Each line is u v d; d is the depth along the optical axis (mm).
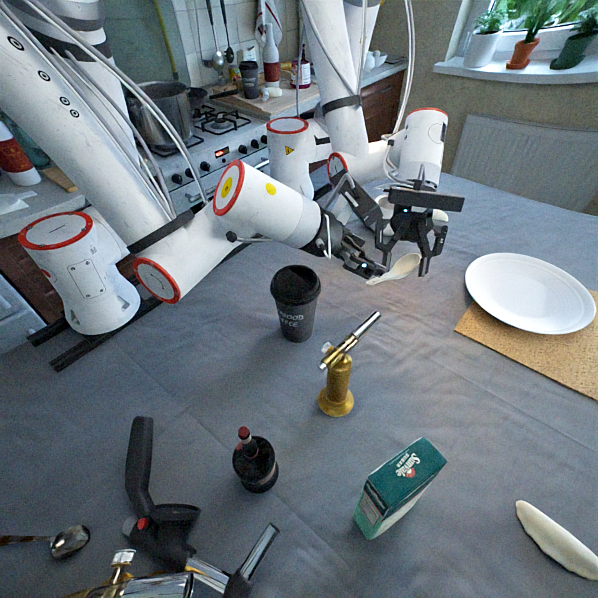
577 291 809
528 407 642
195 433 616
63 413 645
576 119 2043
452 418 629
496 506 534
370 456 586
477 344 741
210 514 530
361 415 635
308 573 481
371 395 662
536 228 1024
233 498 544
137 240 463
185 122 1402
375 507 417
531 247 964
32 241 612
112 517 531
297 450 594
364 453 589
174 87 1454
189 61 1864
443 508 532
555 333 716
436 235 697
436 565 487
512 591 479
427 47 2285
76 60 505
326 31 657
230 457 587
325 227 542
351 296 842
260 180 470
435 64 2242
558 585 488
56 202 1157
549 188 2194
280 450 594
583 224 1033
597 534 525
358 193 526
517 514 525
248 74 1718
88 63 516
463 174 2477
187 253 489
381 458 583
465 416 631
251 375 695
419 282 873
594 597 488
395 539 506
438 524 518
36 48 387
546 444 597
